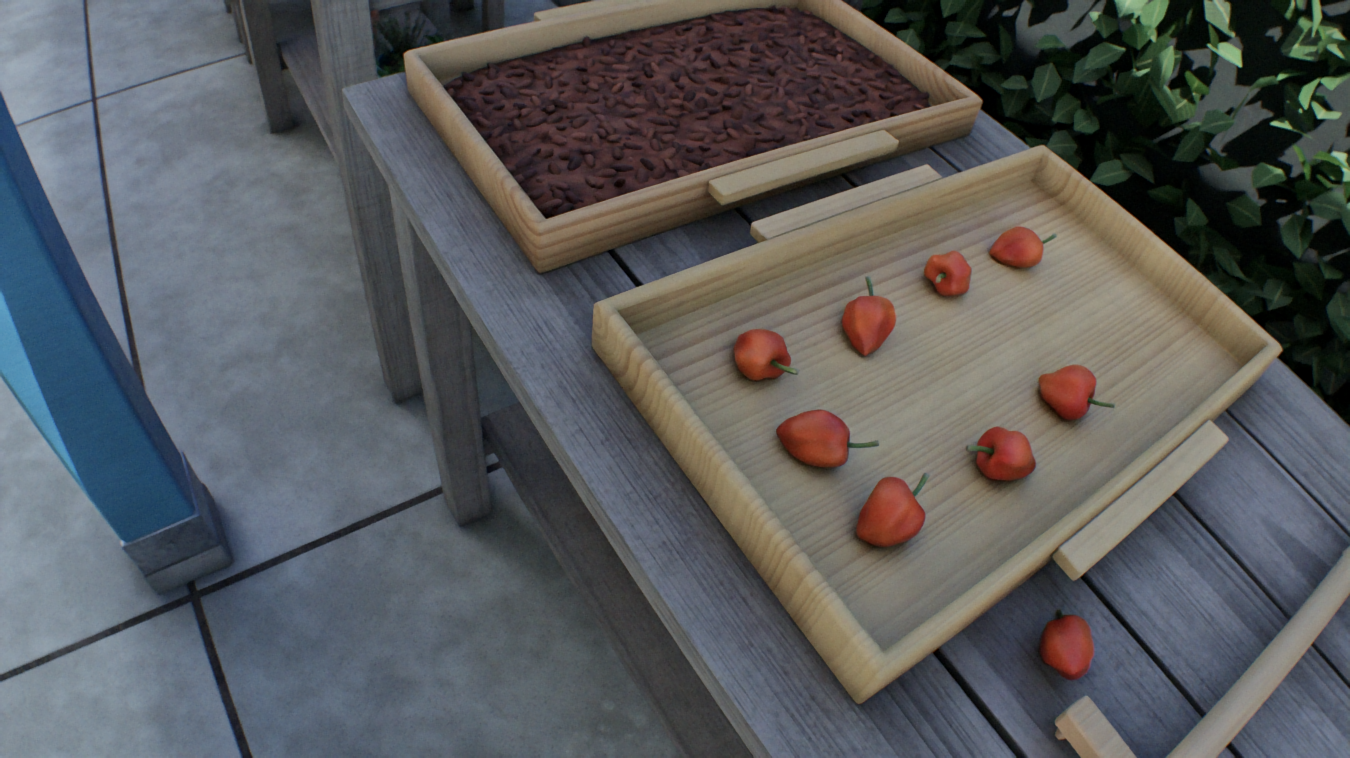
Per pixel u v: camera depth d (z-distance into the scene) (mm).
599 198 672
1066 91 1391
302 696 1098
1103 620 490
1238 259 1201
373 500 1320
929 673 460
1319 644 486
